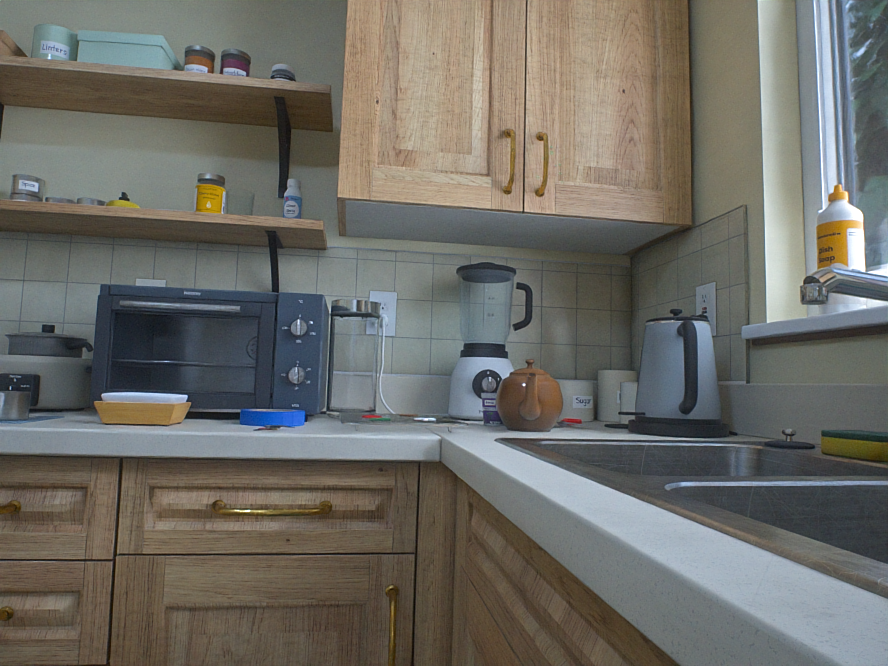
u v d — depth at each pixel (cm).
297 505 92.2
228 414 132.8
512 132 127.2
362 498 94.1
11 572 85.1
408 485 94.9
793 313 114.0
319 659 90.7
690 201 136.7
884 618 21.2
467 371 139.3
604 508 40.4
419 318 157.3
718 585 24.7
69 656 85.3
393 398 153.4
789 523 52.6
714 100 132.8
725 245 125.2
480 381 137.2
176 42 154.5
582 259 166.8
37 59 127.7
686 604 25.4
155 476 89.2
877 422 85.3
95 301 145.3
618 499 43.9
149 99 141.9
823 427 95.4
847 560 27.9
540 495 45.5
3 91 138.9
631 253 169.3
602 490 47.7
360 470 94.0
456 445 81.4
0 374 114.5
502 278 152.4
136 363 127.1
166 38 154.2
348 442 91.3
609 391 151.3
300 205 142.7
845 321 90.9
